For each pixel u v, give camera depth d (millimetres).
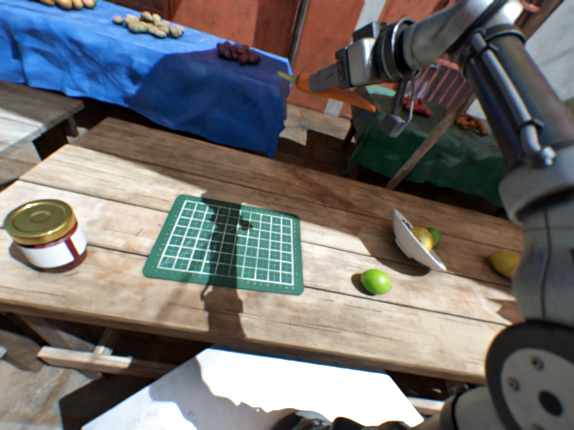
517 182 158
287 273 516
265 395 525
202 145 759
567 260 131
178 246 495
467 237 777
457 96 3107
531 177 150
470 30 235
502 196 173
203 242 516
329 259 574
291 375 563
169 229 517
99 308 388
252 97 1549
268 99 1571
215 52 1693
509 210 166
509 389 138
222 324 418
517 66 190
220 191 639
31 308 429
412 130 1803
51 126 627
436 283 607
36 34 1395
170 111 1652
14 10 1346
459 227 805
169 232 512
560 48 2592
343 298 512
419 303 552
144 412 461
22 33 1380
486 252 747
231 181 677
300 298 487
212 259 494
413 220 767
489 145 1878
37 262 373
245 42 2765
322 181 789
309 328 451
